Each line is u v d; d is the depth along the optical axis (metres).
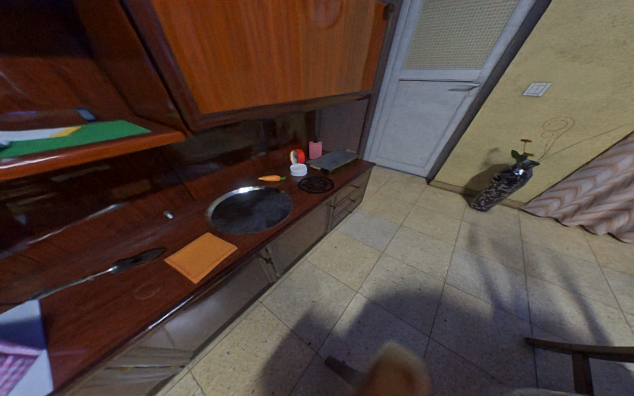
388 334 0.792
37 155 0.283
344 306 0.886
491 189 1.337
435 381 0.673
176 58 0.316
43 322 0.434
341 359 0.724
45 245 0.544
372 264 1.078
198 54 0.335
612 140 1.044
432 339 0.778
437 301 0.906
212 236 0.651
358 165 1.153
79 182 0.533
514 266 1.067
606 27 0.862
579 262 1.090
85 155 0.305
